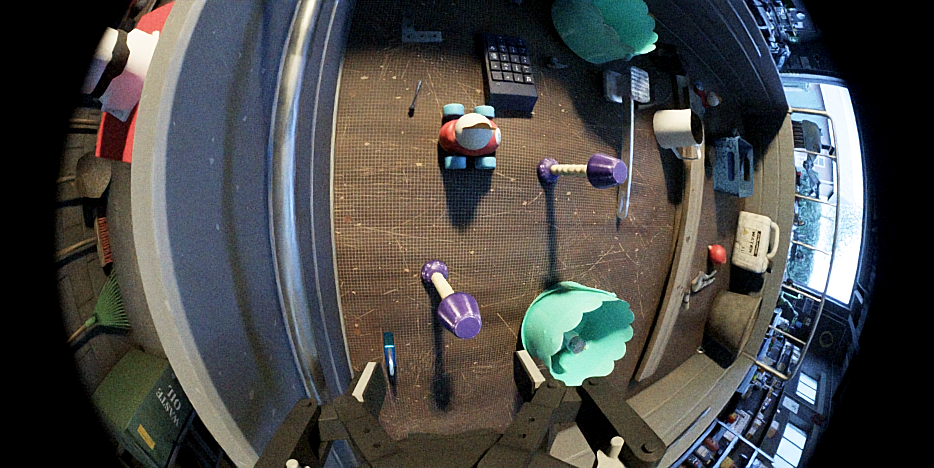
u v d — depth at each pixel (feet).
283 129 0.279
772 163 1.942
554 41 1.274
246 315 0.344
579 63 1.347
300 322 0.336
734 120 2.168
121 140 0.468
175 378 2.026
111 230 1.412
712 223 2.184
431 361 1.460
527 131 1.344
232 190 0.314
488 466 0.183
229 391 0.233
